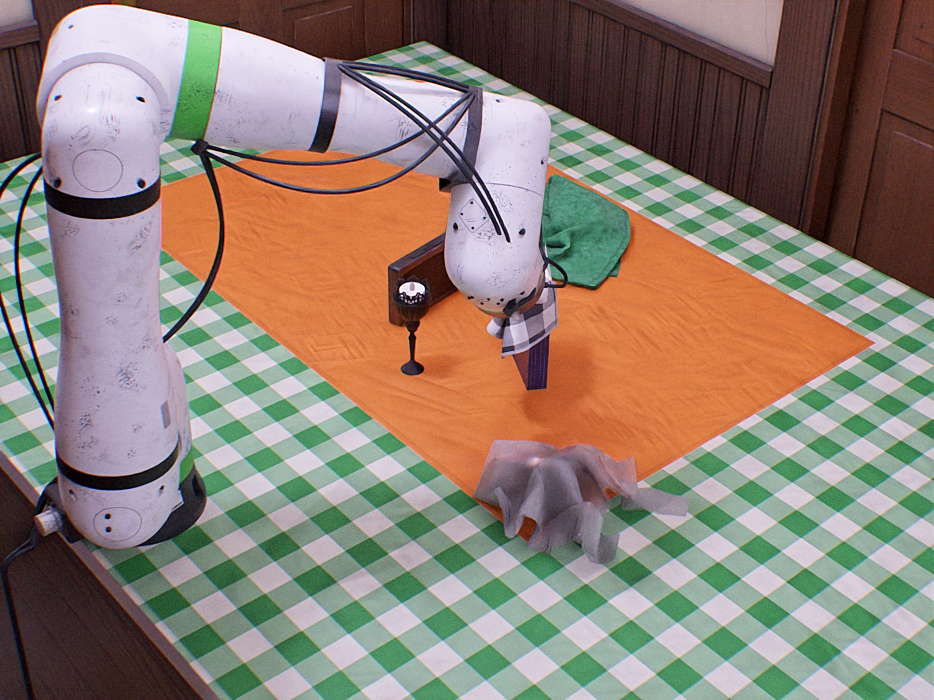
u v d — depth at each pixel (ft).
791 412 6.463
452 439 6.186
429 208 7.927
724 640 5.250
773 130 8.240
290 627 5.212
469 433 6.226
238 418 6.250
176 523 5.574
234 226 7.665
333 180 8.158
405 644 5.165
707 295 7.278
